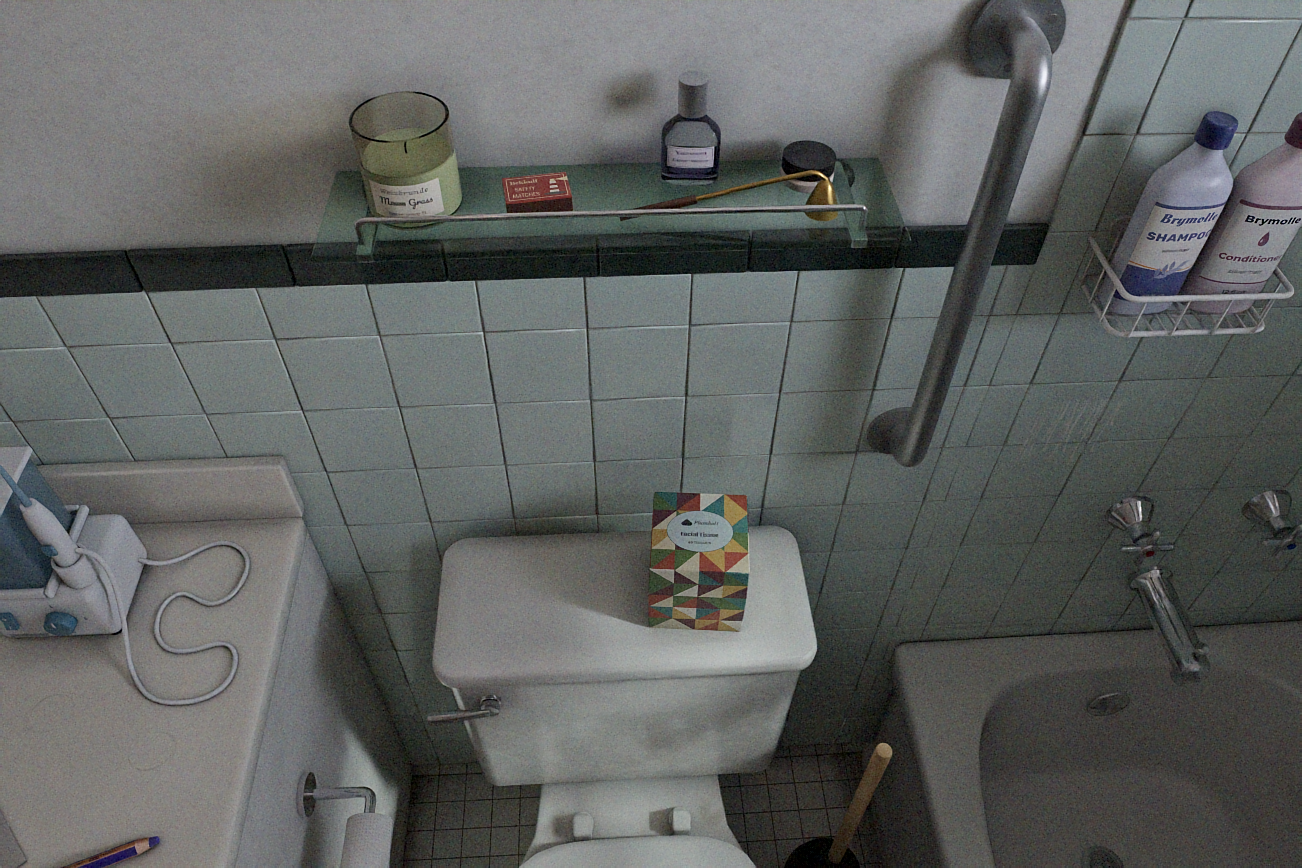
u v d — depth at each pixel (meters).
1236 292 0.930
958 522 1.326
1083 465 1.247
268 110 0.817
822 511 1.288
